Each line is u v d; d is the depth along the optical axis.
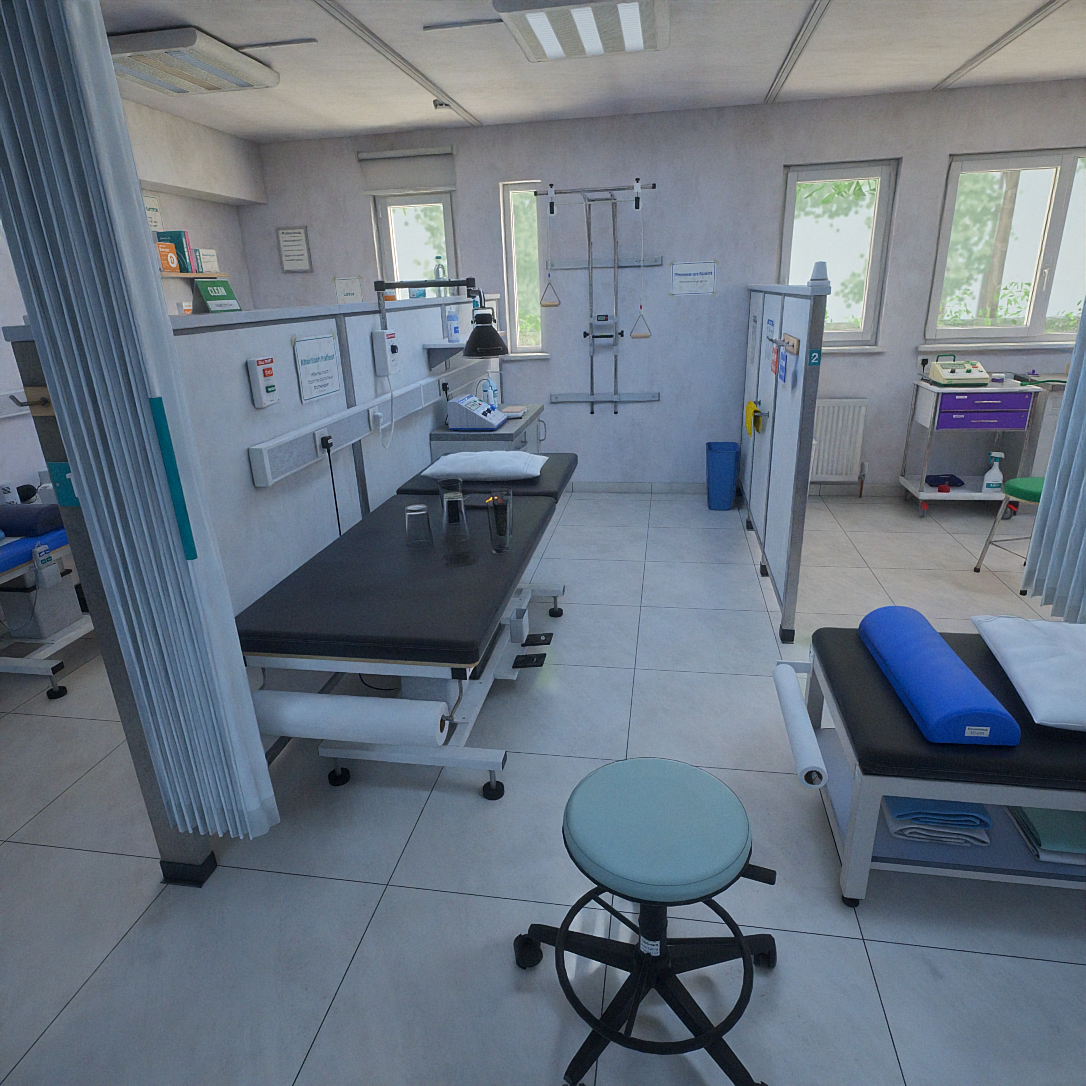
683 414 5.028
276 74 3.268
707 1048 1.360
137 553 1.420
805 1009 1.514
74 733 2.586
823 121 4.272
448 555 2.174
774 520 3.354
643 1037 1.470
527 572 3.887
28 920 1.806
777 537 3.251
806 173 4.435
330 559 2.182
